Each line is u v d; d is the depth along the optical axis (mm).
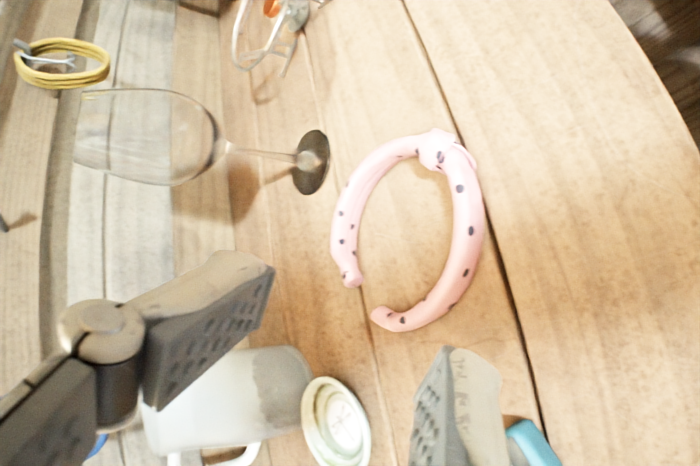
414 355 285
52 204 435
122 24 593
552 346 204
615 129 179
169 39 650
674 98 734
